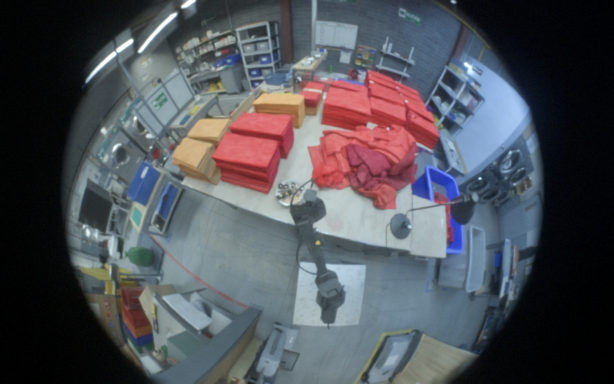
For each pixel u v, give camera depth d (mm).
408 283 1301
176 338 321
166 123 1524
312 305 748
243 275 1444
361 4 846
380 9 800
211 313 995
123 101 1153
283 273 1468
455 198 391
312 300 764
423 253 684
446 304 982
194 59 2361
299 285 811
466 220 320
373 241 751
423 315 1020
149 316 579
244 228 1694
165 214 1593
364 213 826
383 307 1207
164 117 1434
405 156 697
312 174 902
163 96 1221
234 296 1319
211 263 1483
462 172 1443
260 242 1622
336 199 869
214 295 1298
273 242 1623
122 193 1480
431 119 990
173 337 310
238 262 1511
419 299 1161
